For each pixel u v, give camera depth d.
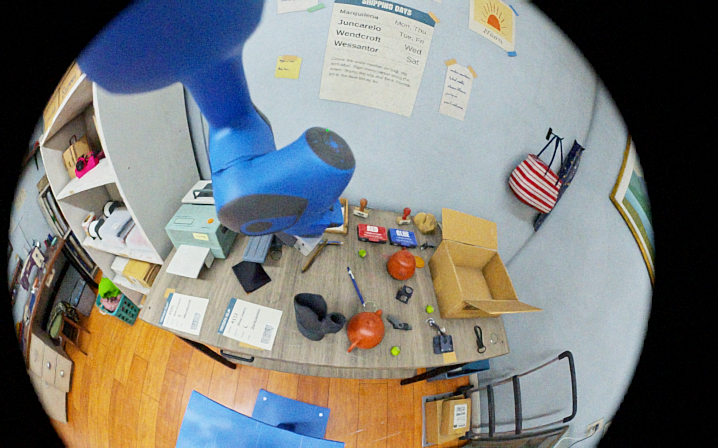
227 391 0.999
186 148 0.555
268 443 0.274
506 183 0.632
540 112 0.329
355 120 0.563
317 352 0.444
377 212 0.799
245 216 0.200
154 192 0.454
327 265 0.606
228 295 0.504
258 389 1.049
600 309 0.260
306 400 1.049
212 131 0.196
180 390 0.914
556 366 0.460
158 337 1.097
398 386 1.143
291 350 0.439
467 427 0.735
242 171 0.190
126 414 0.611
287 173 0.197
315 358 0.434
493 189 0.672
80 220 0.483
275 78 0.452
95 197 0.578
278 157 0.194
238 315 0.473
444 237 0.571
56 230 0.533
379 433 0.934
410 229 0.759
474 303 0.404
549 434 0.251
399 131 0.574
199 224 0.496
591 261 0.358
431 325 0.505
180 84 0.373
